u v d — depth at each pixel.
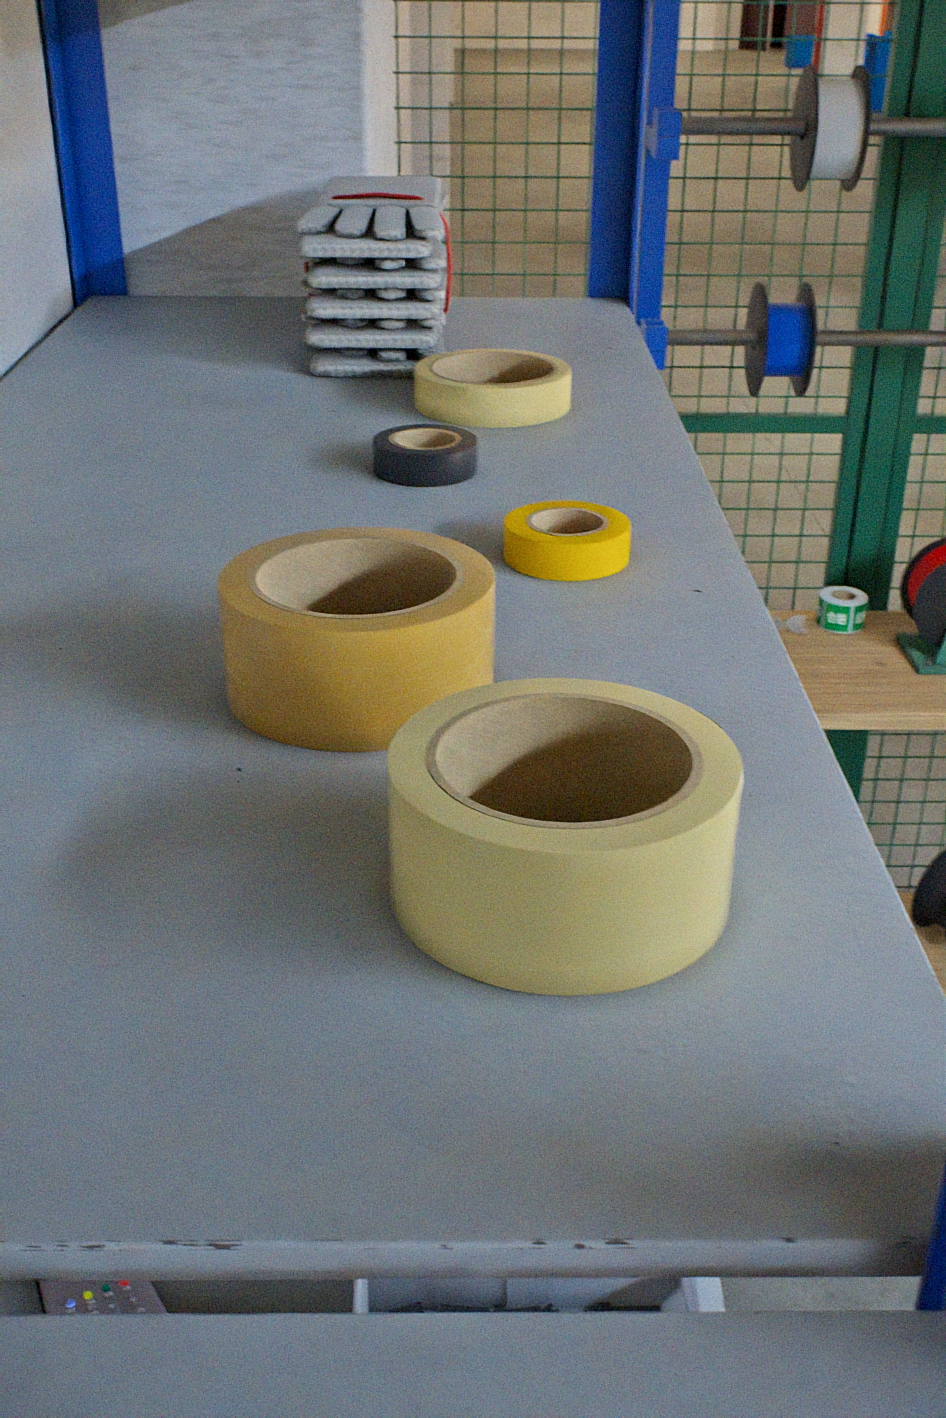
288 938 0.436
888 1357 0.308
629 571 0.691
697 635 0.628
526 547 0.681
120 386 0.970
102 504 0.768
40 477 0.806
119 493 0.783
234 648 0.542
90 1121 0.368
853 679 2.356
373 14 1.247
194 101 1.170
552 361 0.940
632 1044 0.395
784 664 0.604
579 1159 0.358
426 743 0.443
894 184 2.323
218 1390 0.300
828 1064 0.389
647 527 0.743
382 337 0.978
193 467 0.823
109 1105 0.373
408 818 0.416
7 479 0.802
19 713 0.561
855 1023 0.404
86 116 1.153
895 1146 0.362
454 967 0.422
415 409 0.927
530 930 0.404
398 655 0.521
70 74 1.138
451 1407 0.297
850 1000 0.412
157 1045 0.394
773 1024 0.403
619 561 0.689
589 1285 0.747
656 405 0.939
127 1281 0.746
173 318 1.143
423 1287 0.744
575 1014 0.406
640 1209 0.344
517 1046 0.394
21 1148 0.360
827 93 2.046
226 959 0.427
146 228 1.215
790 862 0.474
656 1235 0.337
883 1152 0.361
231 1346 0.310
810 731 0.553
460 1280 0.742
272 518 0.751
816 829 0.492
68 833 0.486
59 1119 0.369
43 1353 0.308
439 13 9.172
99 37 1.126
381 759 0.532
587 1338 0.312
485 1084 0.381
